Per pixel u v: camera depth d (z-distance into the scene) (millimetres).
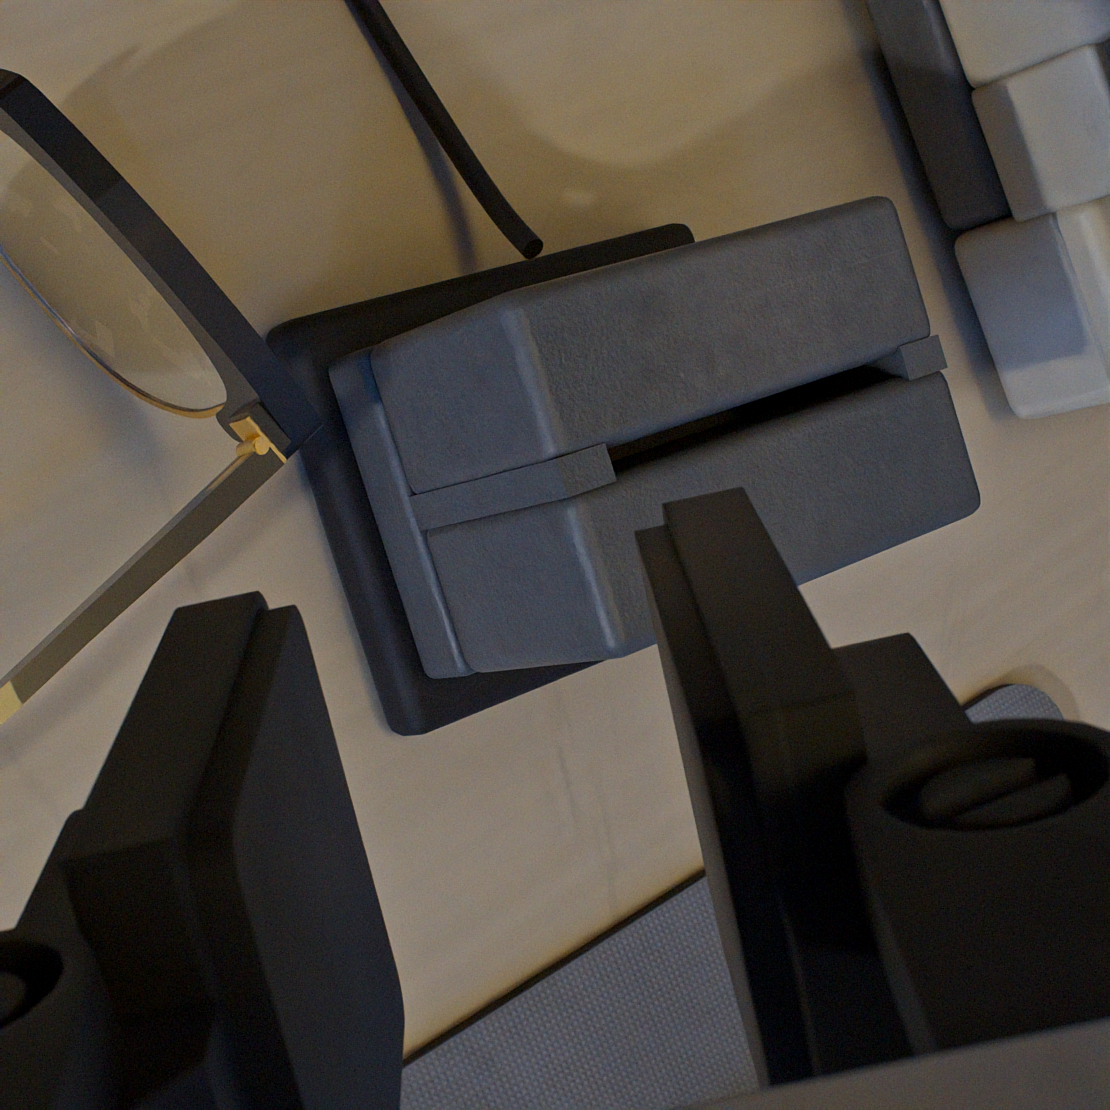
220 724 102
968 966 67
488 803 324
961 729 86
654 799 342
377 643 307
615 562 266
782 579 102
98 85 298
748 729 86
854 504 291
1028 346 383
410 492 296
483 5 339
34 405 288
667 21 362
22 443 286
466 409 275
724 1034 341
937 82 375
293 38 318
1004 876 72
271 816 99
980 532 393
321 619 310
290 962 96
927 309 391
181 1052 84
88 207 255
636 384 271
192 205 305
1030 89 360
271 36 316
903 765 84
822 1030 84
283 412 266
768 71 374
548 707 332
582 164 348
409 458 291
